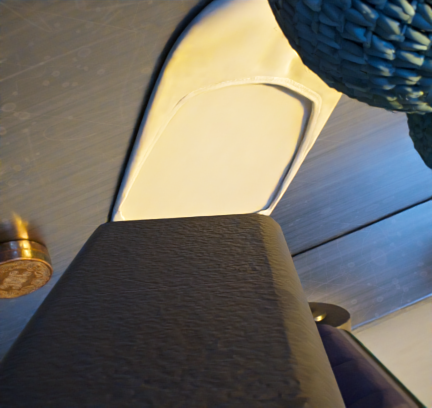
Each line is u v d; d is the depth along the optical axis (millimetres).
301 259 447
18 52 240
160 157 316
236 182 354
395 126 364
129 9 242
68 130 282
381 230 446
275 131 329
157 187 334
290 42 126
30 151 284
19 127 271
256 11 255
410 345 427
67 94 265
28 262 330
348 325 95
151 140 297
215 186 350
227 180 350
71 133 284
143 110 288
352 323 420
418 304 423
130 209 341
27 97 259
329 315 97
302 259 446
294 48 126
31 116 268
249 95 301
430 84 113
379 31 107
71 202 322
